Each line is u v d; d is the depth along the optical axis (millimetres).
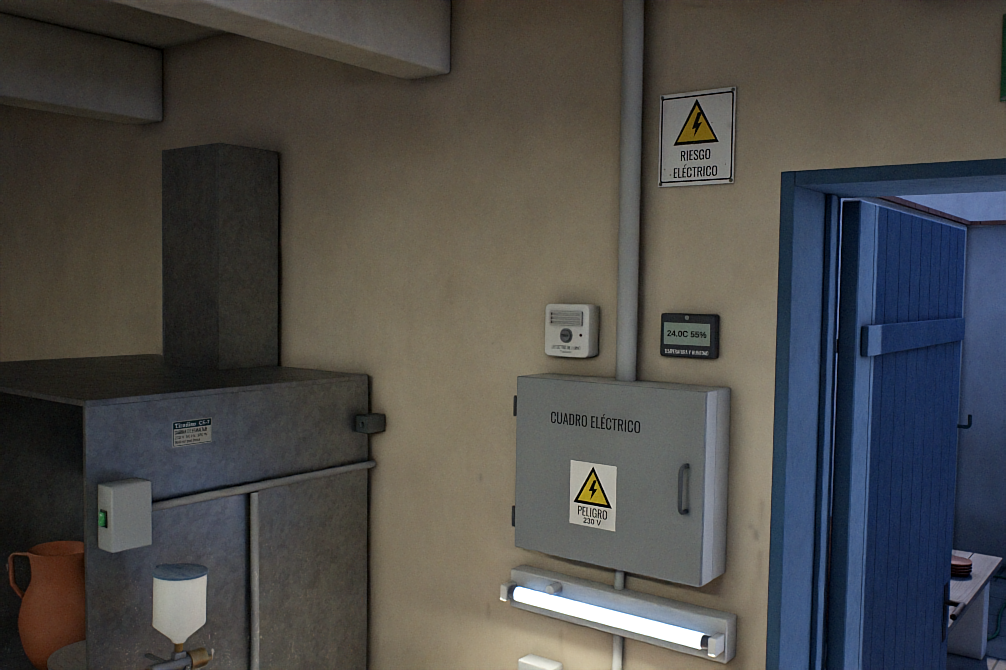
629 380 1755
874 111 1512
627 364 1754
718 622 1658
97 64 2542
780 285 1617
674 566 1637
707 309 1701
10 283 3318
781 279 1615
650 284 1770
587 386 1734
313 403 2075
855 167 1534
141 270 2807
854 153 1533
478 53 2002
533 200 1927
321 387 2092
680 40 1716
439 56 2014
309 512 2079
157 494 1773
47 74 2434
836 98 1548
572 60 1859
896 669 2151
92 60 2530
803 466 1692
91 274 2982
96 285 2965
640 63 1729
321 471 2079
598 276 1839
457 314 2061
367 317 2231
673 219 1736
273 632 2011
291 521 2039
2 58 2340
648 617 1743
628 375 1755
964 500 6399
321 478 2103
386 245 2185
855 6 1524
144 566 1757
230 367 2289
